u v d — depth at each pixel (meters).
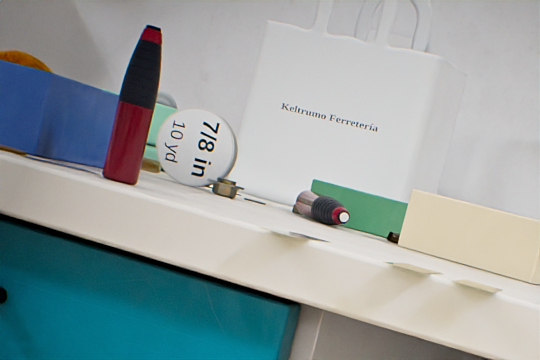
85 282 0.576
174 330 0.562
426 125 1.000
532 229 0.697
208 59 1.291
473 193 1.206
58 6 1.346
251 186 1.055
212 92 1.292
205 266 0.538
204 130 0.838
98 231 0.554
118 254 0.570
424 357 0.803
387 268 0.511
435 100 1.005
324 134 1.026
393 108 1.000
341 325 0.594
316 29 1.027
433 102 1.001
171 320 0.562
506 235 0.705
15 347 0.590
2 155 0.570
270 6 1.265
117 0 1.322
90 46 1.336
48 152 0.667
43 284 0.583
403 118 0.996
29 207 0.565
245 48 1.277
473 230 0.716
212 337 0.556
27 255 0.586
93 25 1.333
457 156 1.210
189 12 1.295
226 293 0.553
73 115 0.683
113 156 0.595
